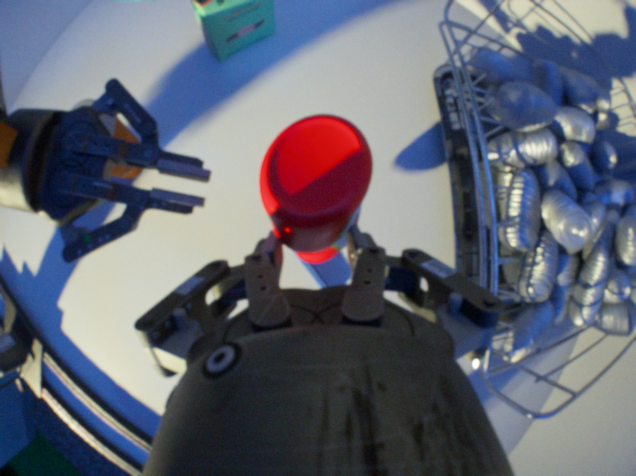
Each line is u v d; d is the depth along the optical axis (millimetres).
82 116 116
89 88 272
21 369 216
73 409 259
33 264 258
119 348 277
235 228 297
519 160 230
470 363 326
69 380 244
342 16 314
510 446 340
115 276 279
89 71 270
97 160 127
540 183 242
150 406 279
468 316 87
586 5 121
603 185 223
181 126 291
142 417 277
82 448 1004
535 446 296
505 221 236
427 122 323
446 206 323
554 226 190
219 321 117
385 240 314
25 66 208
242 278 125
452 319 89
